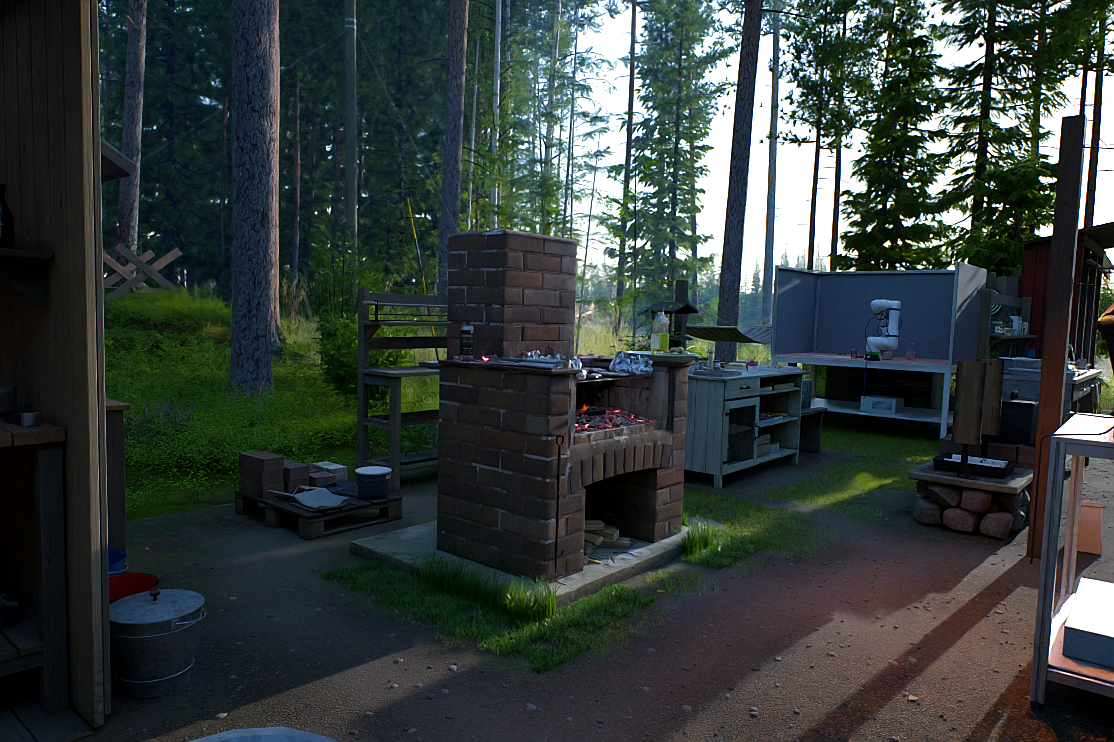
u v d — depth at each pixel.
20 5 2.312
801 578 3.620
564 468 3.294
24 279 2.220
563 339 4.077
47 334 2.279
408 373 5.071
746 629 3.005
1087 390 6.141
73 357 2.143
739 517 4.692
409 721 2.266
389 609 3.102
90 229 2.059
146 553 3.706
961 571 3.790
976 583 3.624
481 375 3.446
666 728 2.269
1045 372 3.982
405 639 2.827
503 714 2.321
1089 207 17.211
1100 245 7.959
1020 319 6.630
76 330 2.119
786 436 6.543
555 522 3.276
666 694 2.472
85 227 2.050
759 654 2.788
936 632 3.034
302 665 2.598
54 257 2.210
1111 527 4.700
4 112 2.460
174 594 2.482
